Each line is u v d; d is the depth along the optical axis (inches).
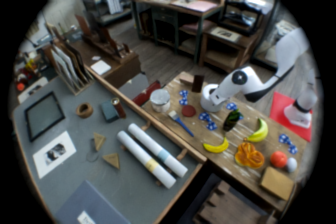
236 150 30.35
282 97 41.31
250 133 32.41
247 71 23.74
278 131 32.12
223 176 32.06
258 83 23.66
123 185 27.55
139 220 23.86
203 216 20.83
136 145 29.49
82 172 29.24
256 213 22.59
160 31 118.71
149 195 26.31
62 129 35.83
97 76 43.07
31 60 61.83
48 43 44.95
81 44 72.93
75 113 38.69
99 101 40.71
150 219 23.91
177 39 100.22
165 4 85.49
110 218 22.93
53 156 31.47
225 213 23.24
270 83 22.78
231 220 22.47
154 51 115.77
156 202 25.54
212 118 35.39
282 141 30.41
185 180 27.56
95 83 45.32
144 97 56.30
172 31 121.04
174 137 30.06
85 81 45.56
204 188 26.48
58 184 27.73
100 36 64.24
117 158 29.70
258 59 95.85
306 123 34.34
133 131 31.35
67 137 34.33
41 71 62.18
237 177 27.13
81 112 38.70
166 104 35.12
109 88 41.16
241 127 33.47
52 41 45.16
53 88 45.58
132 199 26.00
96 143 31.89
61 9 119.99
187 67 101.67
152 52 115.08
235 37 74.97
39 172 29.13
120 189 27.12
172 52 113.52
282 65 21.43
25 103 42.56
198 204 24.93
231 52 95.01
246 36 76.05
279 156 25.95
